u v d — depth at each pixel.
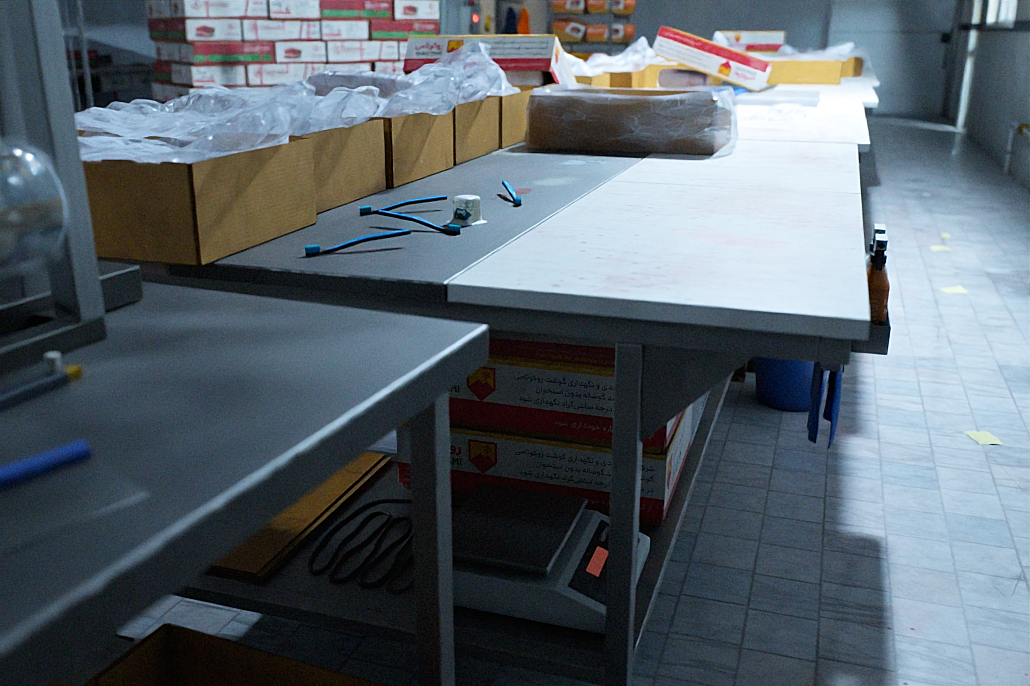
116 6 10.148
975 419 3.150
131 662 1.368
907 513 2.537
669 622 2.070
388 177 2.281
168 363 1.093
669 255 1.618
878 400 3.310
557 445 2.020
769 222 1.895
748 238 1.748
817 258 1.598
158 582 0.718
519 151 2.985
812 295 1.376
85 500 0.767
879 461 2.842
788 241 1.726
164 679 1.439
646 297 1.364
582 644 1.633
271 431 0.909
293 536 1.946
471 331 1.210
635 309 1.360
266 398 0.990
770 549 2.361
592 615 1.630
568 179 2.432
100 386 1.022
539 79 3.641
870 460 2.849
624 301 1.362
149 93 10.764
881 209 6.819
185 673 1.448
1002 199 7.228
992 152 9.502
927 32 13.841
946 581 2.225
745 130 3.614
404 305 1.484
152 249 1.551
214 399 0.987
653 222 1.893
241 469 0.830
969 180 8.135
